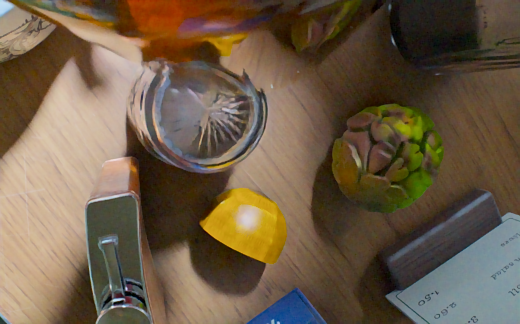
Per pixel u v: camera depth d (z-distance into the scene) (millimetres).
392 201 284
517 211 382
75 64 295
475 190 365
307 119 332
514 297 286
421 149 282
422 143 284
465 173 366
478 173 369
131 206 198
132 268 201
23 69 289
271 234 281
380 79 340
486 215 354
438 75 350
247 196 289
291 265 344
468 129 362
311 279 349
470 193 365
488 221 355
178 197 320
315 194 341
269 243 281
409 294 339
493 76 361
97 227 196
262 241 279
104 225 197
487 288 305
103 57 298
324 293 353
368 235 354
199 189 322
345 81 335
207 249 329
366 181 282
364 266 357
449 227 348
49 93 294
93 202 194
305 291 349
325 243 348
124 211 198
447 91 353
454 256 352
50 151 298
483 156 368
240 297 339
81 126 301
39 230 303
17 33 220
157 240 321
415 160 275
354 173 285
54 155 299
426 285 338
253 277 339
